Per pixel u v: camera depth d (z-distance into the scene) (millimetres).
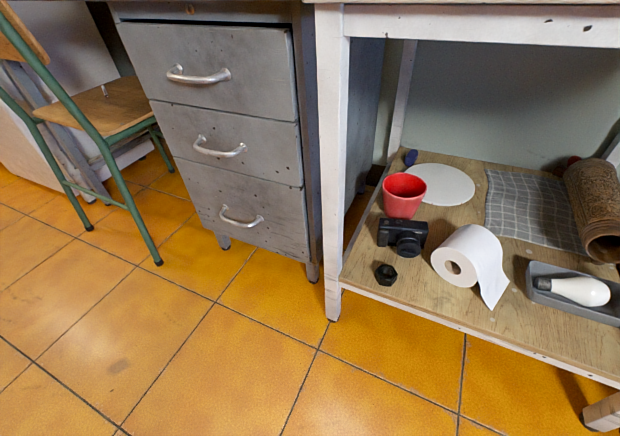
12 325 843
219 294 882
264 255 984
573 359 497
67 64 1078
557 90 767
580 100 760
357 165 916
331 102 381
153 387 701
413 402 649
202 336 788
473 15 269
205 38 471
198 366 731
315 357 732
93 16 1304
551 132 832
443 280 625
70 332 817
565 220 732
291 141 531
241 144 588
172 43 506
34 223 1173
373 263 668
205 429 633
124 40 550
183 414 656
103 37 1360
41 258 1030
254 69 469
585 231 589
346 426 624
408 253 638
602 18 236
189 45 494
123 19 549
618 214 576
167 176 1370
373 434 611
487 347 726
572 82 744
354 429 619
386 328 776
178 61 526
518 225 728
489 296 579
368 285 626
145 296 891
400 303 607
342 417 636
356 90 711
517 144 890
